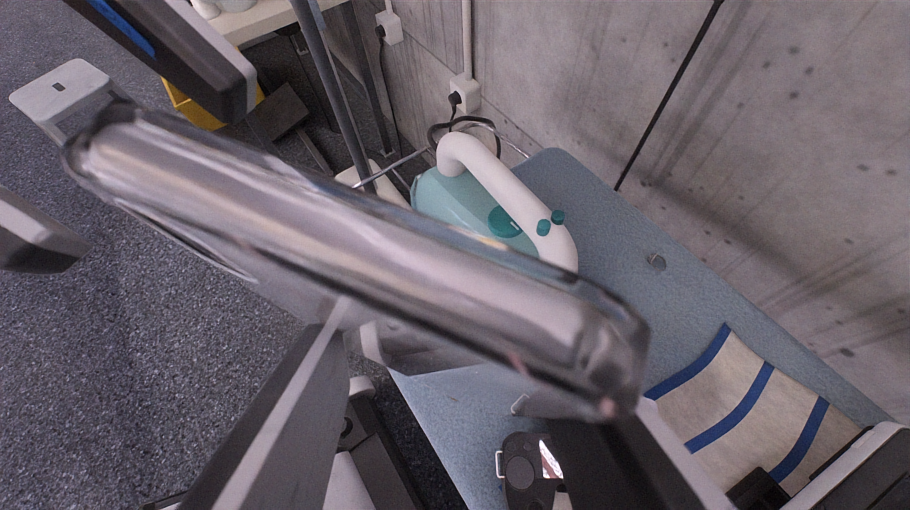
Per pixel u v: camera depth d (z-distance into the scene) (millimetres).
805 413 366
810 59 412
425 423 388
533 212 342
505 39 822
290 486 58
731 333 409
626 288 446
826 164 450
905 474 284
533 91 835
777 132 476
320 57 547
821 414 365
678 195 654
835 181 452
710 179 587
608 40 610
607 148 737
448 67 1101
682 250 466
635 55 584
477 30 890
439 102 1281
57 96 1334
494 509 345
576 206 511
